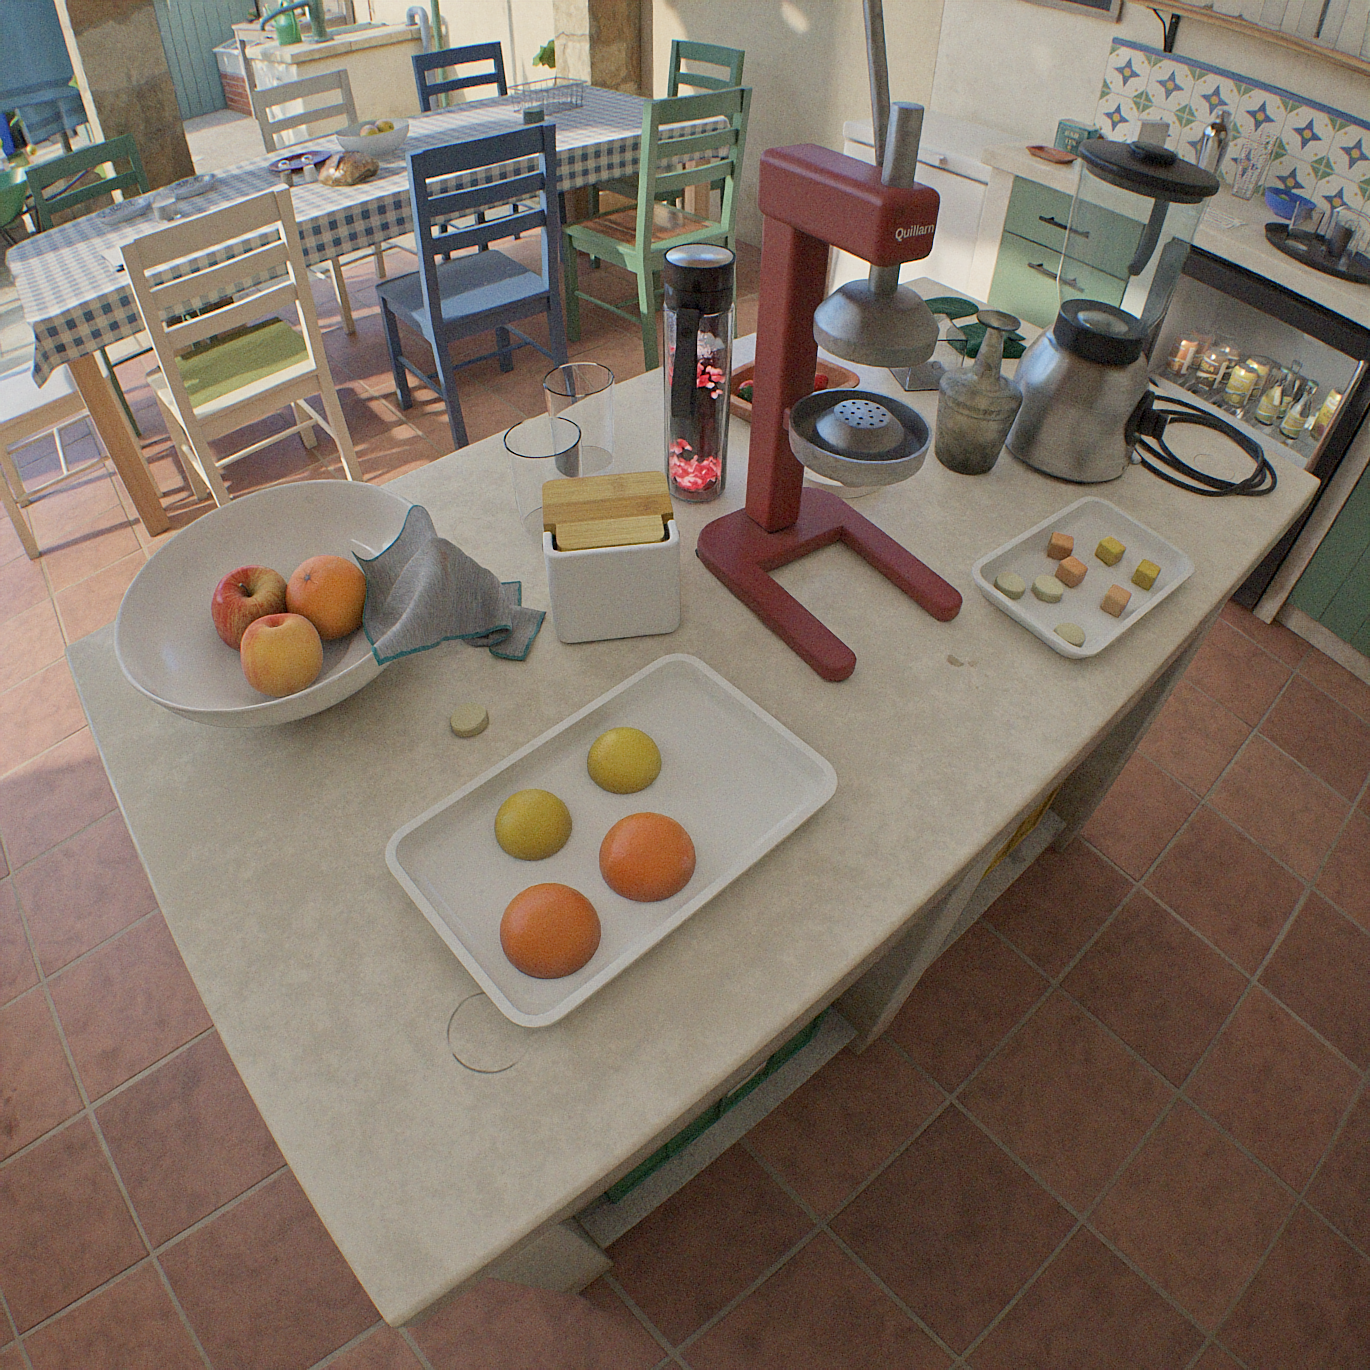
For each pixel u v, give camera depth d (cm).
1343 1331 102.9
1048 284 212.9
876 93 52.8
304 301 187.7
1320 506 184.7
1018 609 76.4
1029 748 69.1
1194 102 198.3
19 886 153.6
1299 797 175.6
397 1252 43.6
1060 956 152.2
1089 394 85.6
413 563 69.3
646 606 73.0
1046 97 232.7
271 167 236.6
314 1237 116.5
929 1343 109.0
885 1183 125.9
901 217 50.9
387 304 240.6
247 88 599.4
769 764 67.2
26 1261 106.5
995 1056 139.8
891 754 68.6
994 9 225.8
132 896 154.5
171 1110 127.6
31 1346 97.5
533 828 60.2
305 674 66.8
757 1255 118.7
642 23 338.0
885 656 75.5
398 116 477.1
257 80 466.2
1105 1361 105.2
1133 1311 110.0
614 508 71.5
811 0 271.7
